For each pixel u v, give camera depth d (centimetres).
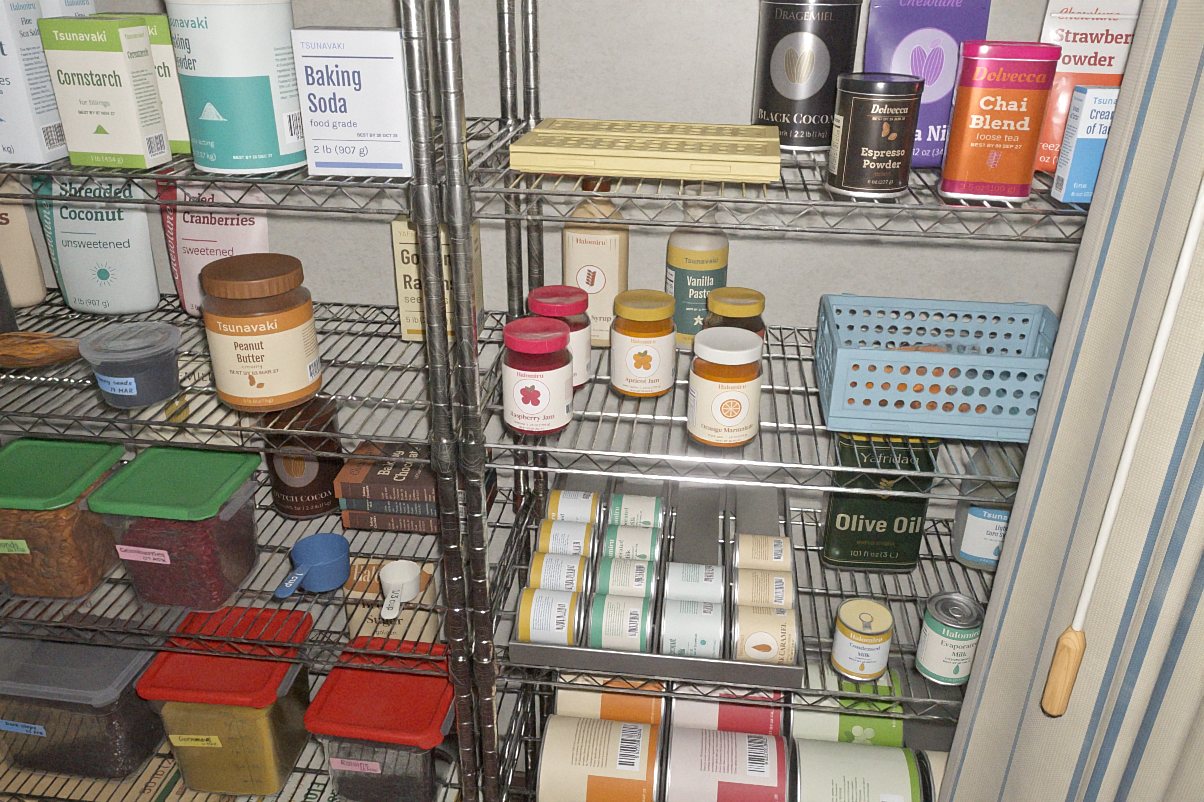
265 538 187.9
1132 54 79.1
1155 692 94.7
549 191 97.7
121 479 132.9
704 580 128.8
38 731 148.6
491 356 164.3
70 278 147.3
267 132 102.1
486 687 129.1
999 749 110.4
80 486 131.0
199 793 168.2
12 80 102.2
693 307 135.6
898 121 93.1
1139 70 77.0
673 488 161.3
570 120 119.8
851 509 142.3
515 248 146.3
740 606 124.5
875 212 145.8
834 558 146.7
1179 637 91.0
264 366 115.8
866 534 144.1
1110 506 78.2
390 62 97.1
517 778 208.2
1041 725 98.6
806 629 182.5
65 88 101.9
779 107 118.0
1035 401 110.7
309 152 101.6
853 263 149.8
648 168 102.2
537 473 164.0
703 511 153.0
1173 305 70.1
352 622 171.4
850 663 124.1
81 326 171.2
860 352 110.4
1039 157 109.1
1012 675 107.0
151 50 107.3
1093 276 82.8
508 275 148.7
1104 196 81.8
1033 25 131.9
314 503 157.6
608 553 135.8
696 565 131.4
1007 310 125.7
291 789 174.5
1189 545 83.9
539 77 135.4
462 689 129.7
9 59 101.2
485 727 132.4
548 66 141.8
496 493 165.4
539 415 111.9
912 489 140.1
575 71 141.7
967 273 148.4
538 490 165.5
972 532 145.2
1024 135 92.7
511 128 137.8
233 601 181.1
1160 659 89.4
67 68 100.8
